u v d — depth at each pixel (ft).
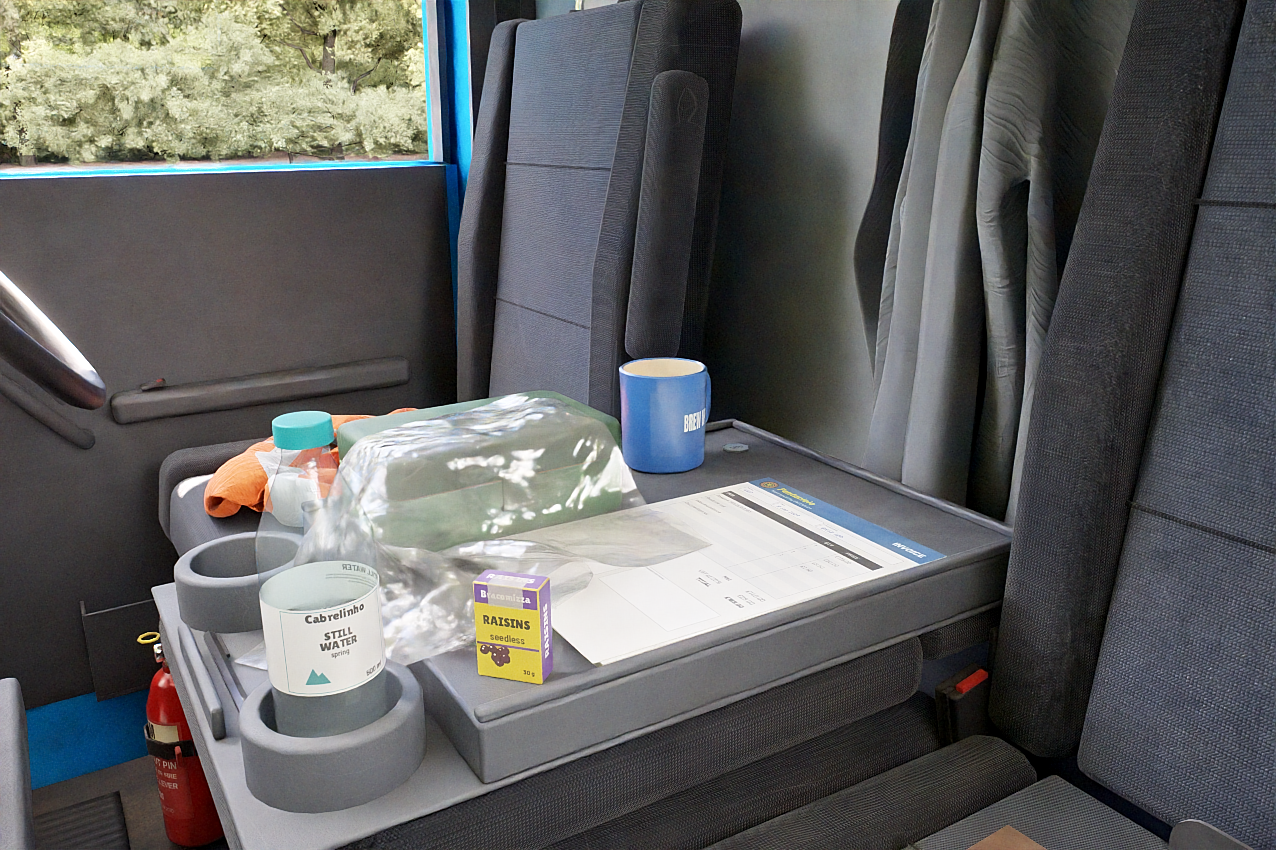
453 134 5.833
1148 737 2.238
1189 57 2.090
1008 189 2.799
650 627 2.162
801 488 3.020
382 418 2.861
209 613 2.475
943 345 2.975
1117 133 2.197
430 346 5.885
